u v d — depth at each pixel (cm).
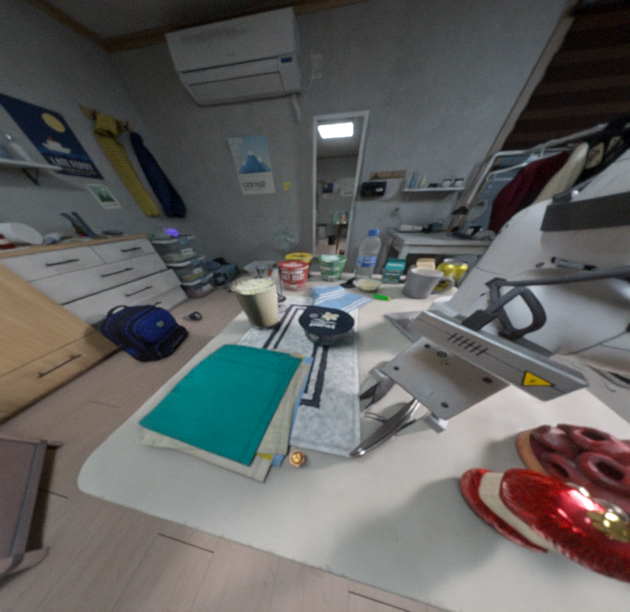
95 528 53.5
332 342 32.2
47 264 90.5
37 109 107.7
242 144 158.4
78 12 109.5
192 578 46.0
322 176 156.5
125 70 138.4
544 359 10.6
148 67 135.3
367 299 51.5
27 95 104.0
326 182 159.1
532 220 20.6
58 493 60.3
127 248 125.9
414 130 135.0
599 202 9.4
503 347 11.0
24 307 79.4
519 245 21.9
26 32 100.9
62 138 118.2
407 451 19.6
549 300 13.5
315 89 129.0
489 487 14.2
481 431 21.2
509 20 99.5
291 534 14.7
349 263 224.6
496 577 12.9
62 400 90.1
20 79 101.2
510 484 12.6
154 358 110.0
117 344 98.7
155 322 105.6
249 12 110.1
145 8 108.0
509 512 12.5
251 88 127.5
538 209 20.4
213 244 239.1
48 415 83.5
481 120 126.1
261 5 107.0
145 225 173.9
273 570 46.9
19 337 79.3
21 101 102.4
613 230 9.4
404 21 104.9
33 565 47.8
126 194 155.9
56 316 88.9
